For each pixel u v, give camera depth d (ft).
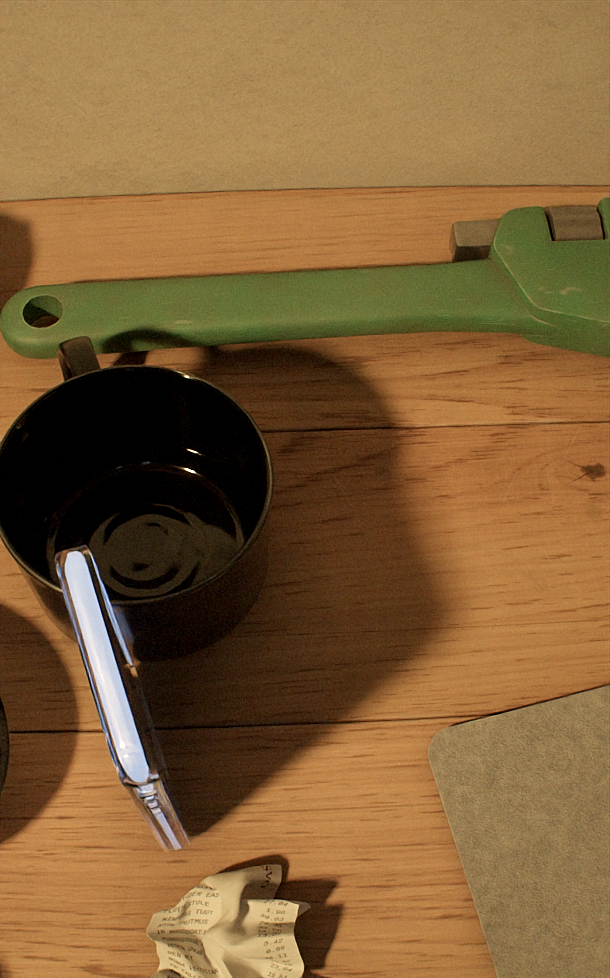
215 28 1.743
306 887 1.611
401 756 1.680
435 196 2.027
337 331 1.870
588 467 1.846
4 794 1.652
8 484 1.596
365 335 1.892
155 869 1.618
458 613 1.758
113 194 2.076
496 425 1.872
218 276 1.878
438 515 1.814
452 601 1.765
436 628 1.749
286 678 1.720
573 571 1.783
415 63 1.824
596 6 1.720
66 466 1.755
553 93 1.890
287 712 1.702
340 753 1.681
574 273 1.858
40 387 1.886
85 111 1.887
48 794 1.654
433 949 1.580
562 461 1.849
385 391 1.889
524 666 1.729
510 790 1.645
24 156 1.974
